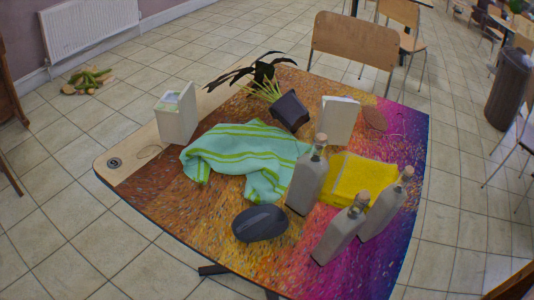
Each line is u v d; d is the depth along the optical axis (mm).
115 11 2771
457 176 1284
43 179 1420
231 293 934
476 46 3276
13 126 1808
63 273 925
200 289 953
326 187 554
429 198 1209
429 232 1009
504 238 698
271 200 533
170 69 2542
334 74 2454
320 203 527
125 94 2212
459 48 3124
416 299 689
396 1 1810
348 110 615
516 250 562
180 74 2467
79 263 996
